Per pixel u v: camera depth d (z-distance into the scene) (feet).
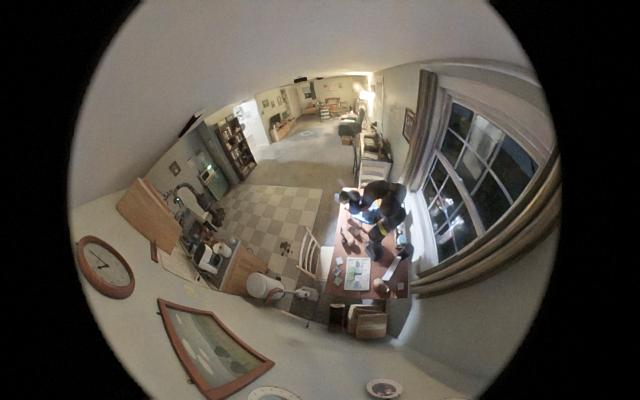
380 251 3.128
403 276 2.608
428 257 2.177
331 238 6.533
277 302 4.590
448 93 1.123
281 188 9.823
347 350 1.550
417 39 0.584
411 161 3.135
